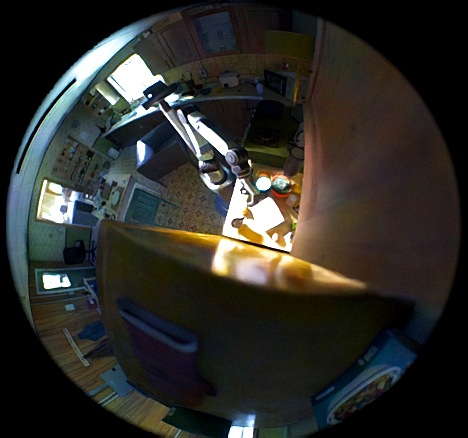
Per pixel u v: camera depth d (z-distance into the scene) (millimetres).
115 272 131
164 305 113
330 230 122
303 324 89
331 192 140
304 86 668
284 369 80
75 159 1313
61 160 876
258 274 137
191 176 1955
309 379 66
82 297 1080
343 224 98
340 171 112
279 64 666
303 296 95
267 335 93
